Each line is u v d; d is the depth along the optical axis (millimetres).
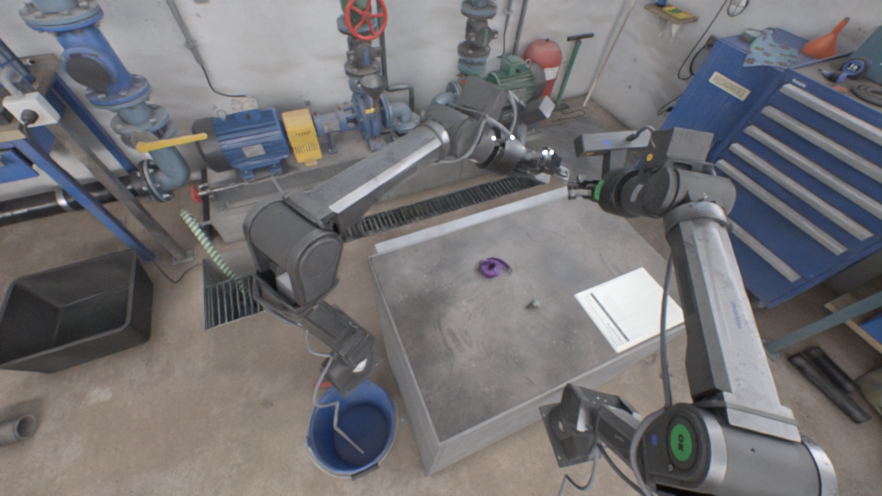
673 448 278
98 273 1622
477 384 672
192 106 1894
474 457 1354
